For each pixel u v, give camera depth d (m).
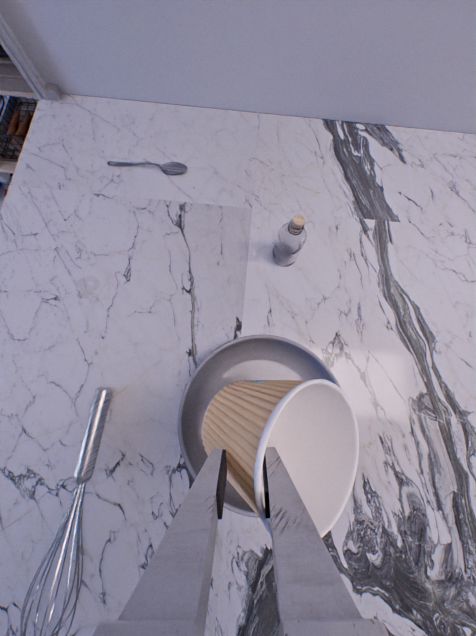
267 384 0.175
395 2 0.334
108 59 0.424
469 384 0.383
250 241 0.426
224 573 0.321
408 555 0.331
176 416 0.361
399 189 0.457
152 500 0.337
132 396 0.365
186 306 0.397
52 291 0.397
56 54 0.424
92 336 0.383
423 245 0.433
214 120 0.480
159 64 0.425
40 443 0.348
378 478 0.350
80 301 0.394
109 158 0.454
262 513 0.127
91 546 0.323
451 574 0.327
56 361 0.373
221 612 0.312
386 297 0.410
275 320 0.396
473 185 0.464
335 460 0.184
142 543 0.325
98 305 0.394
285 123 0.483
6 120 1.063
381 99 0.447
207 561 0.099
